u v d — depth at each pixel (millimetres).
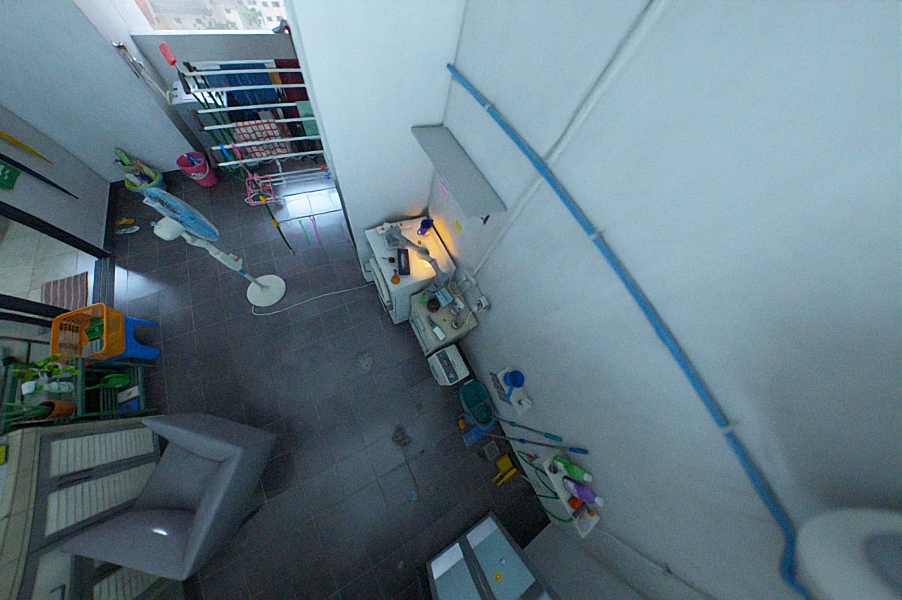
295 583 1433
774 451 471
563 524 1695
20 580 759
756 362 463
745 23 320
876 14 244
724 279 472
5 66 1370
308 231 2631
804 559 320
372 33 756
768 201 375
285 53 2445
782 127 330
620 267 651
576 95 604
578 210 735
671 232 534
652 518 876
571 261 832
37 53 1381
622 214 621
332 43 732
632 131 526
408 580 1585
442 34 850
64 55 1433
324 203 2848
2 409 955
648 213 564
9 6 1238
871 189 280
